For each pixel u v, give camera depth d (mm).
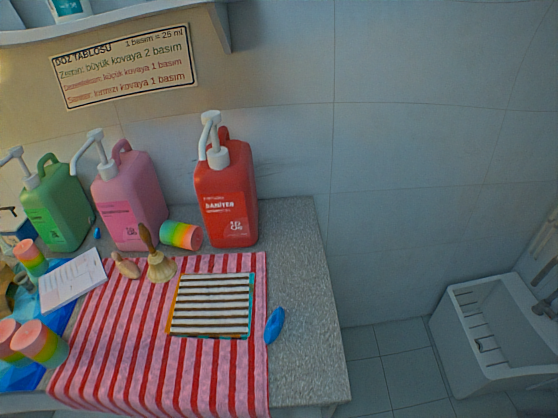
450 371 1137
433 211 1003
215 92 727
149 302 635
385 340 1397
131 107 733
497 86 703
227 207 679
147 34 612
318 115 776
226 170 637
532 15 584
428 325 1427
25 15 551
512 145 829
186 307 620
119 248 761
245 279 678
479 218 1038
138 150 816
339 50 667
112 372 488
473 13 583
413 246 1113
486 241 1130
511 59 651
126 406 454
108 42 610
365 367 1291
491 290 1299
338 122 790
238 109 759
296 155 851
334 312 602
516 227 1089
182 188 907
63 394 450
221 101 743
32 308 606
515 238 1137
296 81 717
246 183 654
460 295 1286
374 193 944
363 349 1373
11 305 611
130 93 704
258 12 605
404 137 820
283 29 633
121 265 694
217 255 749
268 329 552
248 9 599
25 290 652
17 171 824
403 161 871
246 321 589
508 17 586
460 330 1093
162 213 836
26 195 640
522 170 895
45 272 708
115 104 722
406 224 1036
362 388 1204
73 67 636
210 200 665
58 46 599
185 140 807
